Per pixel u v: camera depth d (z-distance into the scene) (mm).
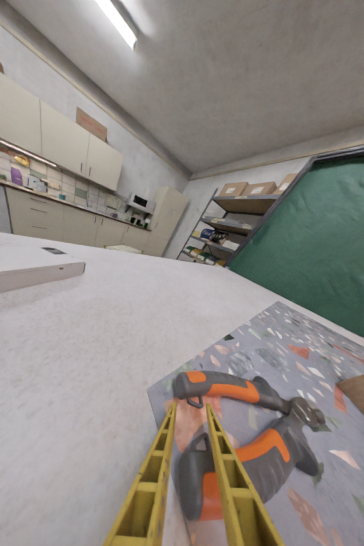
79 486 61
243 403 119
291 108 995
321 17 616
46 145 1346
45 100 1322
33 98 1150
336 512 79
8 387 81
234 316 281
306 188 655
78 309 155
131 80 1228
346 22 606
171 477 72
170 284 322
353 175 541
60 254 207
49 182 1682
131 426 84
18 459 62
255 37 739
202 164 2149
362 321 490
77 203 1982
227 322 247
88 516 56
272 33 706
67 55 1217
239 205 1400
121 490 64
